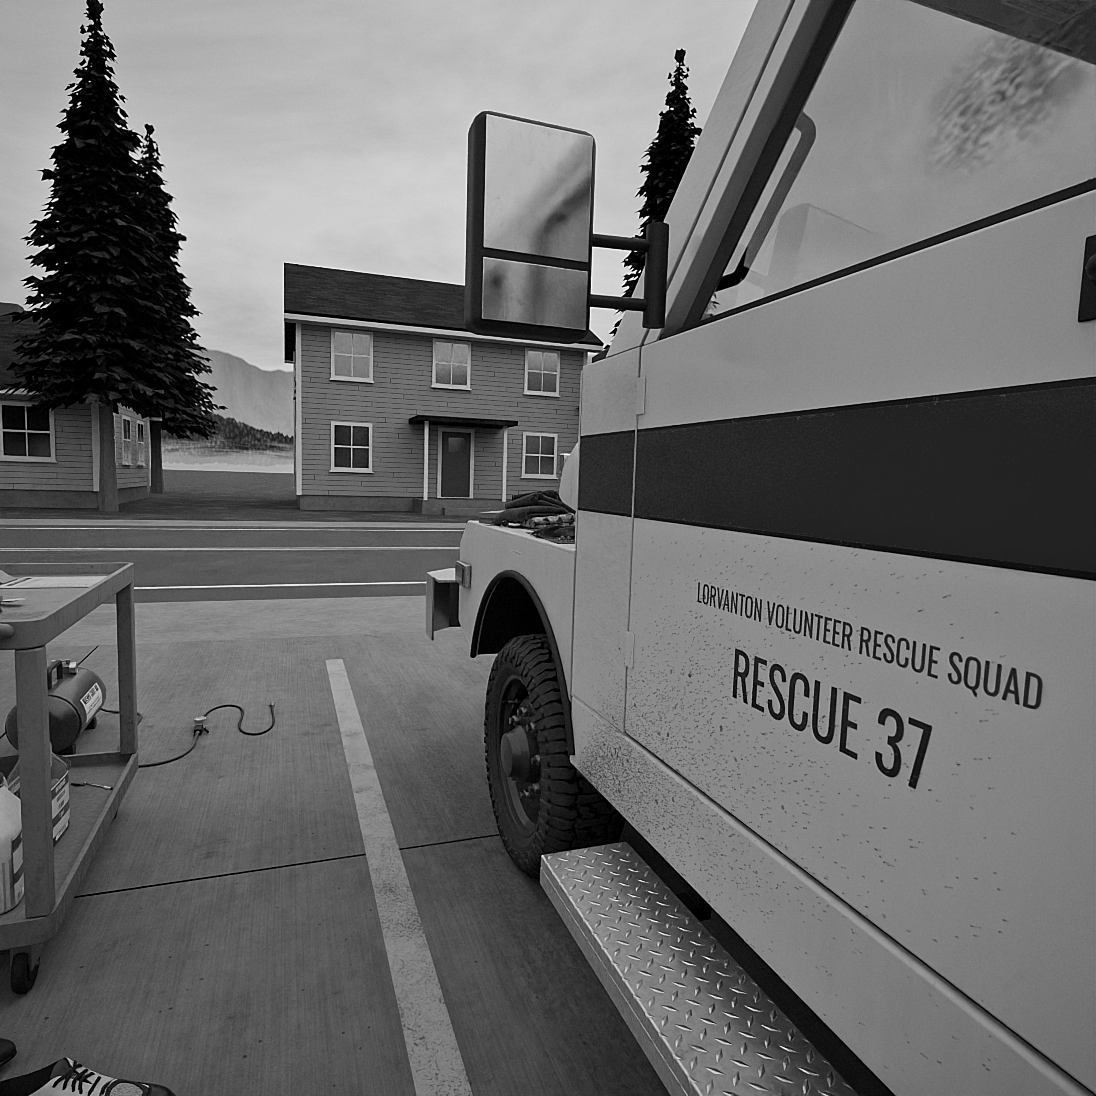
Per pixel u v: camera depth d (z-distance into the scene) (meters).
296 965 1.701
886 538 0.807
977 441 0.701
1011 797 0.670
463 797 2.618
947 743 0.734
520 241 1.159
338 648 4.764
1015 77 0.716
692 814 1.197
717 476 1.123
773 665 0.995
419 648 4.837
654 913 1.247
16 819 1.646
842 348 0.871
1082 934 0.610
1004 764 0.676
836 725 0.883
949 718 0.732
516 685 2.271
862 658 0.842
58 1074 1.229
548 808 1.862
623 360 1.435
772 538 0.997
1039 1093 0.646
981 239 0.697
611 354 1.488
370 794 2.616
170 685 3.841
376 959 1.731
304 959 1.722
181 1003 1.568
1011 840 0.670
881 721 0.815
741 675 1.065
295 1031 1.500
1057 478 0.628
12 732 2.737
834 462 0.883
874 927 0.838
